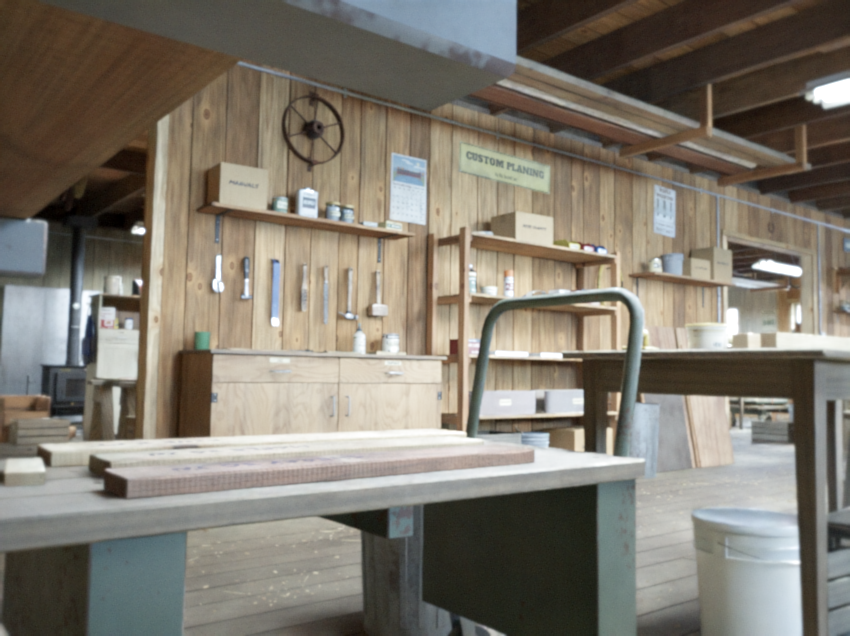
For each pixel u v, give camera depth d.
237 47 0.188
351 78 0.206
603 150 6.179
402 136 4.935
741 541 2.040
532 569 1.602
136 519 0.929
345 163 4.657
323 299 4.514
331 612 2.426
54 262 9.787
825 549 1.780
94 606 0.911
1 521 0.843
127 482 0.980
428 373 4.420
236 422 3.687
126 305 8.152
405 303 4.882
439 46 0.188
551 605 1.554
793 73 4.935
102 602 0.917
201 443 1.446
